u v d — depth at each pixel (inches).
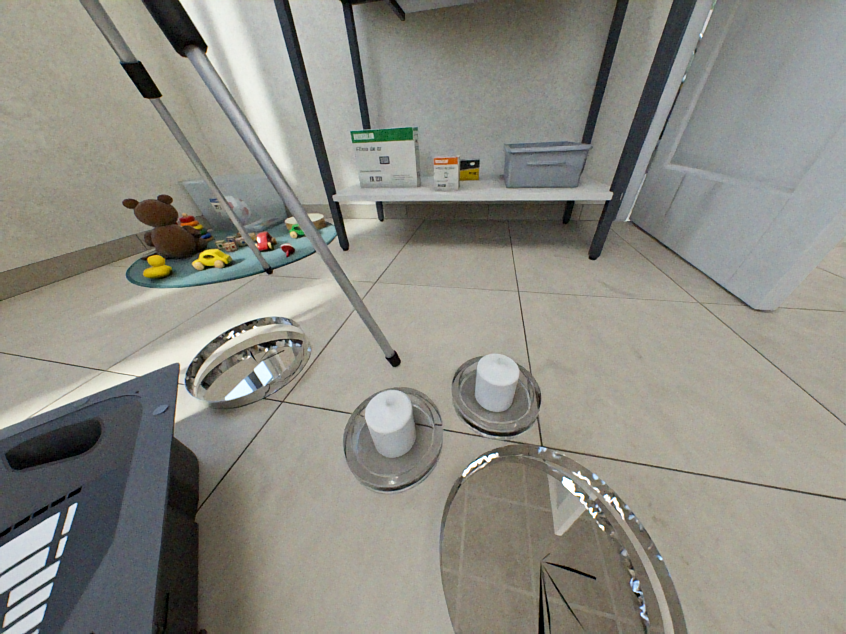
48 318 28.67
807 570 10.16
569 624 9.28
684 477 13.01
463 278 31.91
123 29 41.48
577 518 11.77
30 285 34.82
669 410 16.06
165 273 35.25
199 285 33.62
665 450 14.12
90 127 38.90
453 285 30.56
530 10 35.14
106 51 39.88
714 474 13.06
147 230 46.46
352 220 57.16
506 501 12.44
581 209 48.05
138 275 36.88
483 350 21.24
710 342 20.78
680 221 34.19
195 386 19.55
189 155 22.73
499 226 48.59
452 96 42.23
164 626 8.24
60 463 10.97
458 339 22.52
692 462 13.56
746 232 25.07
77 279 37.26
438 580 10.41
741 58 27.71
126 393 12.90
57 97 35.77
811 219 19.99
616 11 32.23
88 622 6.65
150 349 23.37
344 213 58.29
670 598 8.88
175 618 8.64
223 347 23.12
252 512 12.64
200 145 53.72
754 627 9.09
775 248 22.34
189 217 45.89
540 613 9.52
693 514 11.77
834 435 14.35
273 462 14.57
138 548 7.86
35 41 33.73
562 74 38.12
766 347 20.04
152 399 12.52
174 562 9.71
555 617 9.42
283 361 21.14
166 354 22.69
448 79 41.09
